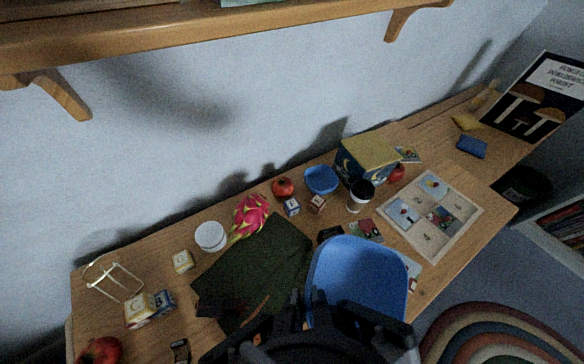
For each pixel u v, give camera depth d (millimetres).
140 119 376
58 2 174
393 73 713
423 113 1029
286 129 613
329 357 76
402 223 609
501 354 872
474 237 609
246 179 677
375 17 505
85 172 388
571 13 959
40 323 617
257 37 388
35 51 156
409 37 626
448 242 583
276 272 520
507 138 951
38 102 289
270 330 155
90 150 367
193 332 441
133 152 411
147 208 532
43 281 513
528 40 1095
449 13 651
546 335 917
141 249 535
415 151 800
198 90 396
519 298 1006
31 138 312
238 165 608
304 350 78
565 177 1189
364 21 495
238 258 535
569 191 1069
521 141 944
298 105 571
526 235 1202
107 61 298
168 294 451
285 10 233
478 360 852
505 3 796
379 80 697
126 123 368
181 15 198
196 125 445
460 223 620
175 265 479
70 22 174
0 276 441
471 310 959
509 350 877
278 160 700
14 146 308
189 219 591
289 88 512
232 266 522
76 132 337
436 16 627
